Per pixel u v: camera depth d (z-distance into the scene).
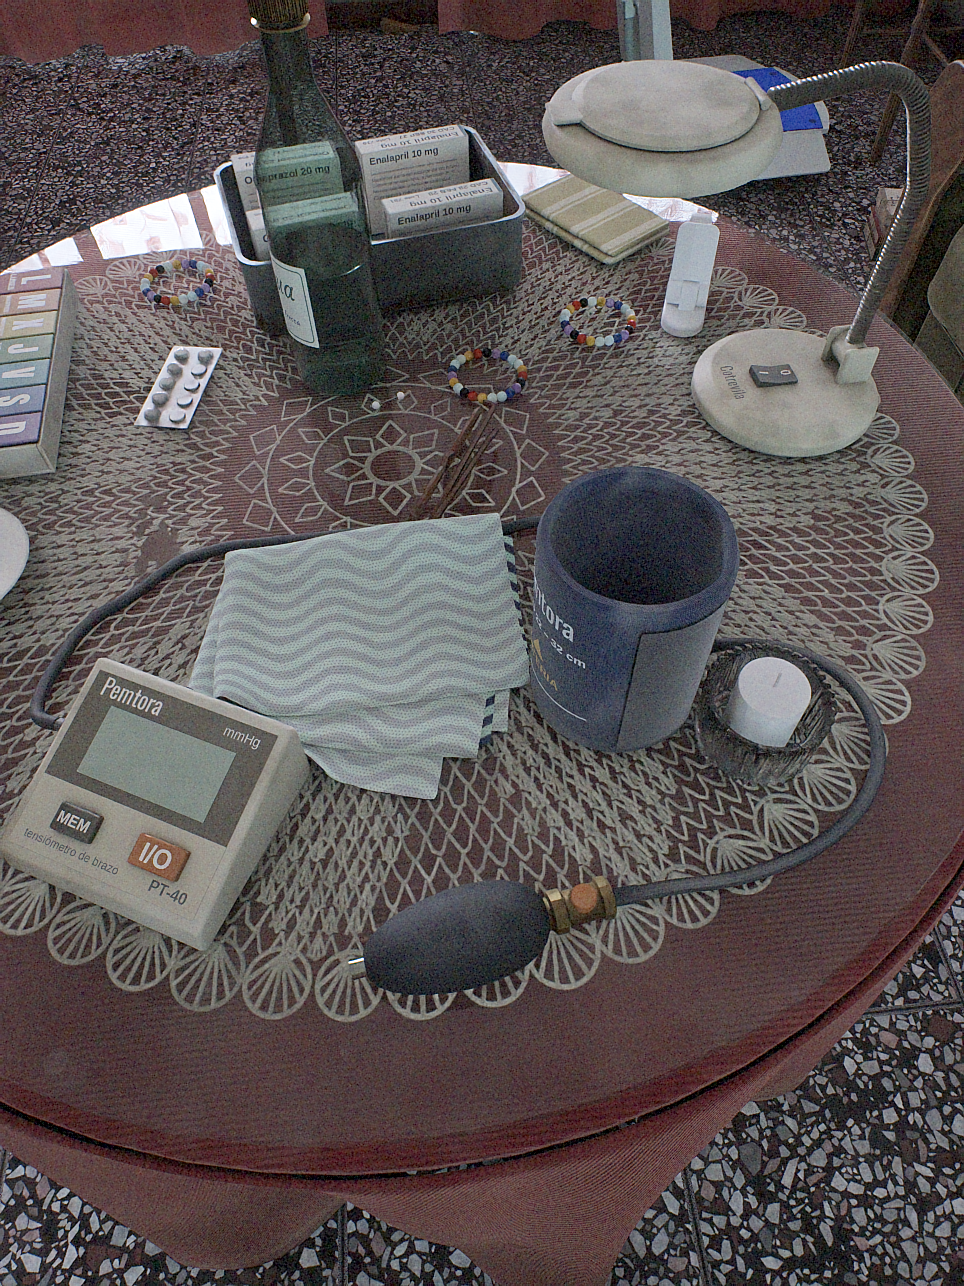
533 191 0.846
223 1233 0.751
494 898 0.413
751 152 0.464
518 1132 0.407
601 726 0.482
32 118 2.573
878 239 2.064
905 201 0.565
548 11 2.845
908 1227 0.995
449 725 0.511
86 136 2.506
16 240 2.195
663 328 0.736
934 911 0.472
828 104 2.578
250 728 0.459
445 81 2.689
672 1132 0.431
